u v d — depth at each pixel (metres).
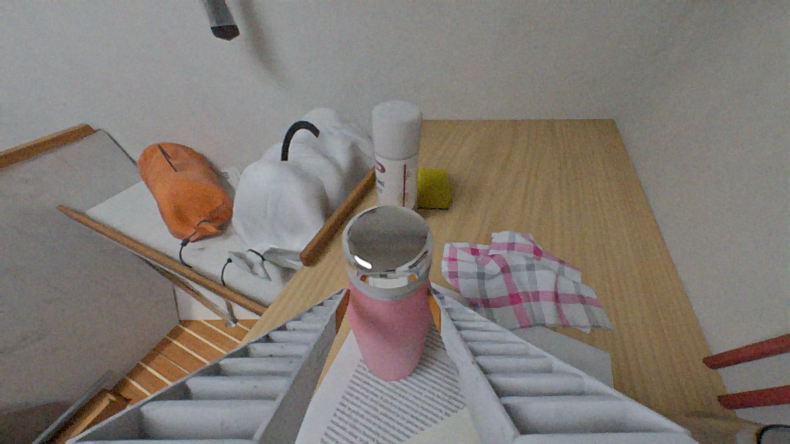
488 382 0.071
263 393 0.071
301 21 0.555
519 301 0.320
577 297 0.330
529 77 0.645
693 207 0.381
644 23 0.564
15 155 0.600
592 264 0.379
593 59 0.616
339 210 0.419
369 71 0.630
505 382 0.073
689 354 0.293
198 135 0.754
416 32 0.572
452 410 0.256
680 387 0.270
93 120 0.716
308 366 0.084
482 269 0.347
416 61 0.615
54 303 0.738
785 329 0.241
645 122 0.572
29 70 0.620
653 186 0.481
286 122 0.727
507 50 0.600
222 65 0.617
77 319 0.795
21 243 0.650
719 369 0.283
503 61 0.617
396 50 0.597
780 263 0.259
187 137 0.758
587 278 0.363
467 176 0.534
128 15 0.543
